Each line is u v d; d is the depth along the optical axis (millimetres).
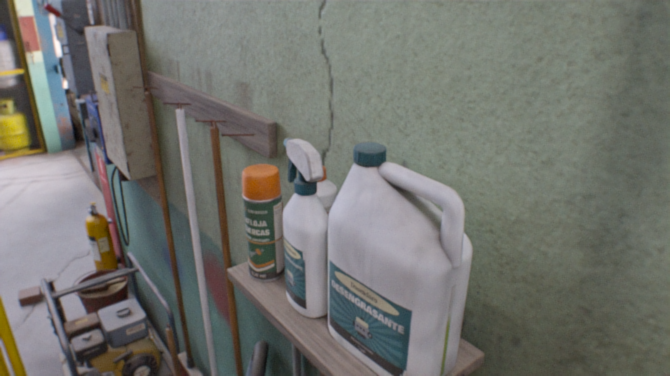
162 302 2027
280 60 926
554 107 510
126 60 1578
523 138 550
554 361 588
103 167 2695
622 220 480
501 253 616
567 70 489
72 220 3864
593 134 483
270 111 1005
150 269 2356
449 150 644
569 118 500
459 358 666
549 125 520
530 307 599
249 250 824
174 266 1730
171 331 1605
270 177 766
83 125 4316
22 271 3163
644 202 458
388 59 693
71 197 4280
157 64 1517
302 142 685
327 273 723
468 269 581
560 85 499
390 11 666
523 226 579
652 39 418
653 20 413
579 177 507
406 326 569
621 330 508
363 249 588
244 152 1155
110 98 1662
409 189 568
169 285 2114
